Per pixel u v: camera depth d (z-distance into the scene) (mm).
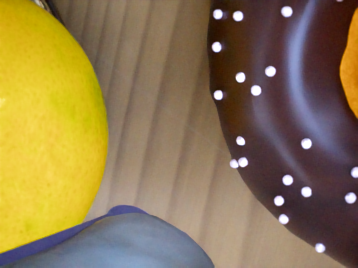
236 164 216
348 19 200
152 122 260
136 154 264
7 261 70
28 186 197
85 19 263
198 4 248
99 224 77
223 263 259
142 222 79
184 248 79
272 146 203
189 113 255
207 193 257
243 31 202
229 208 255
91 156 212
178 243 79
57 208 206
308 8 195
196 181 258
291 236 249
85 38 264
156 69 257
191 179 258
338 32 201
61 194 205
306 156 200
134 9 256
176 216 262
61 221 209
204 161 256
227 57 208
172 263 75
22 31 203
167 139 259
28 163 196
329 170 199
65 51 210
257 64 201
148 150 262
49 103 199
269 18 198
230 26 206
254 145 207
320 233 205
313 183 200
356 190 197
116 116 264
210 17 215
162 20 253
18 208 198
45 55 203
